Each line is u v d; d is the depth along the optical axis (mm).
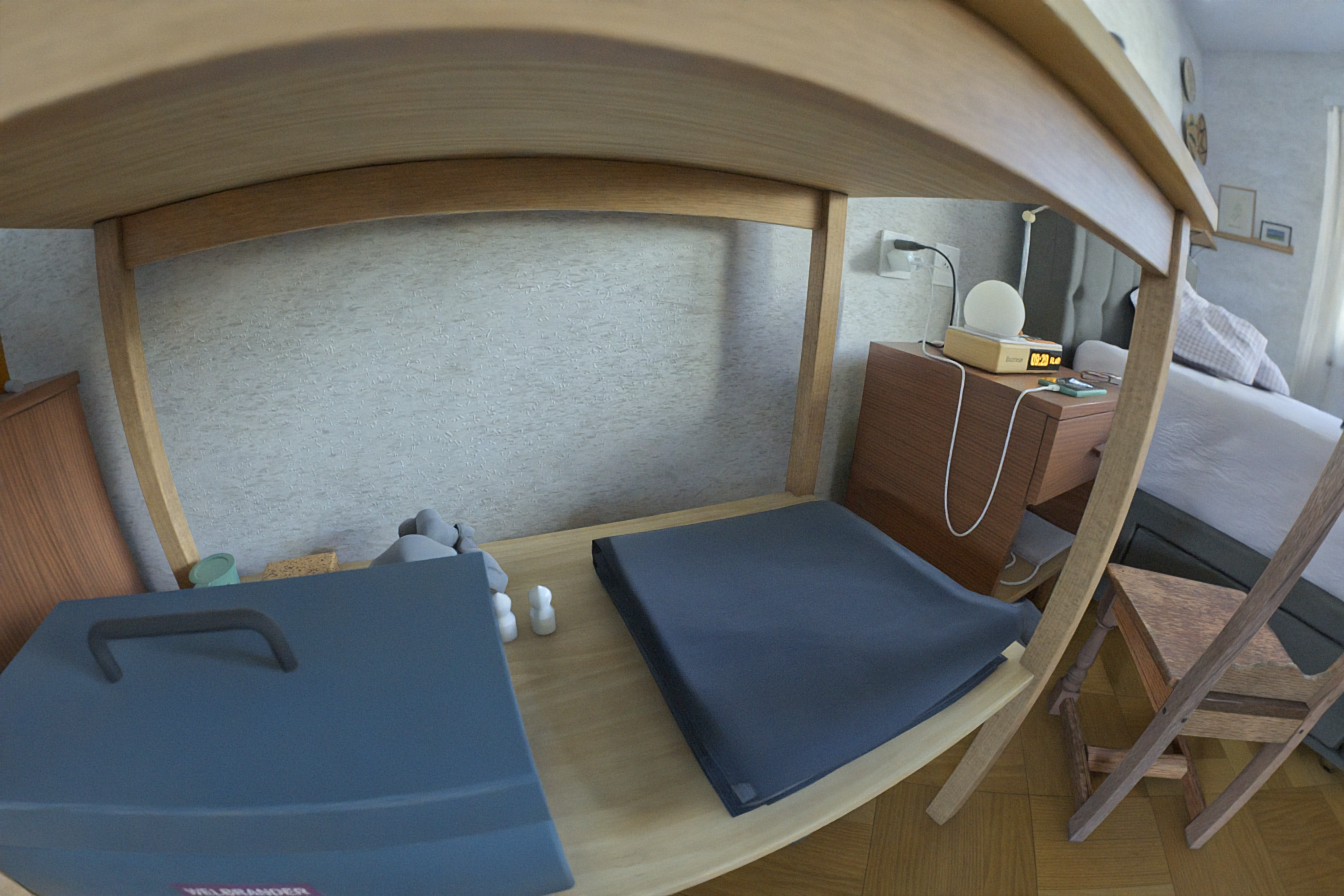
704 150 436
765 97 260
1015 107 133
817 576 542
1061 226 846
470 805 172
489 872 198
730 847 277
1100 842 431
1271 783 386
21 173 87
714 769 329
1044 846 455
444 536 519
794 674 397
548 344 611
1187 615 470
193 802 112
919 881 450
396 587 286
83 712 116
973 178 377
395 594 279
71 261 258
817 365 705
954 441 714
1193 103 1456
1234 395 619
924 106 118
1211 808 359
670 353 689
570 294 599
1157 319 279
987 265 1007
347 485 551
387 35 63
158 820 100
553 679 416
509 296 567
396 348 526
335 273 459
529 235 549
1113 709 663
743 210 583
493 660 242
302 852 142
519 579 548
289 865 140
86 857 79
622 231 596
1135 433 314
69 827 73
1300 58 868
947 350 745
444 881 187
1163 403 750
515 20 71
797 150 401
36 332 251
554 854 212
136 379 317
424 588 289
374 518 583
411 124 278
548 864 214
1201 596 504
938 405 734
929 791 584
